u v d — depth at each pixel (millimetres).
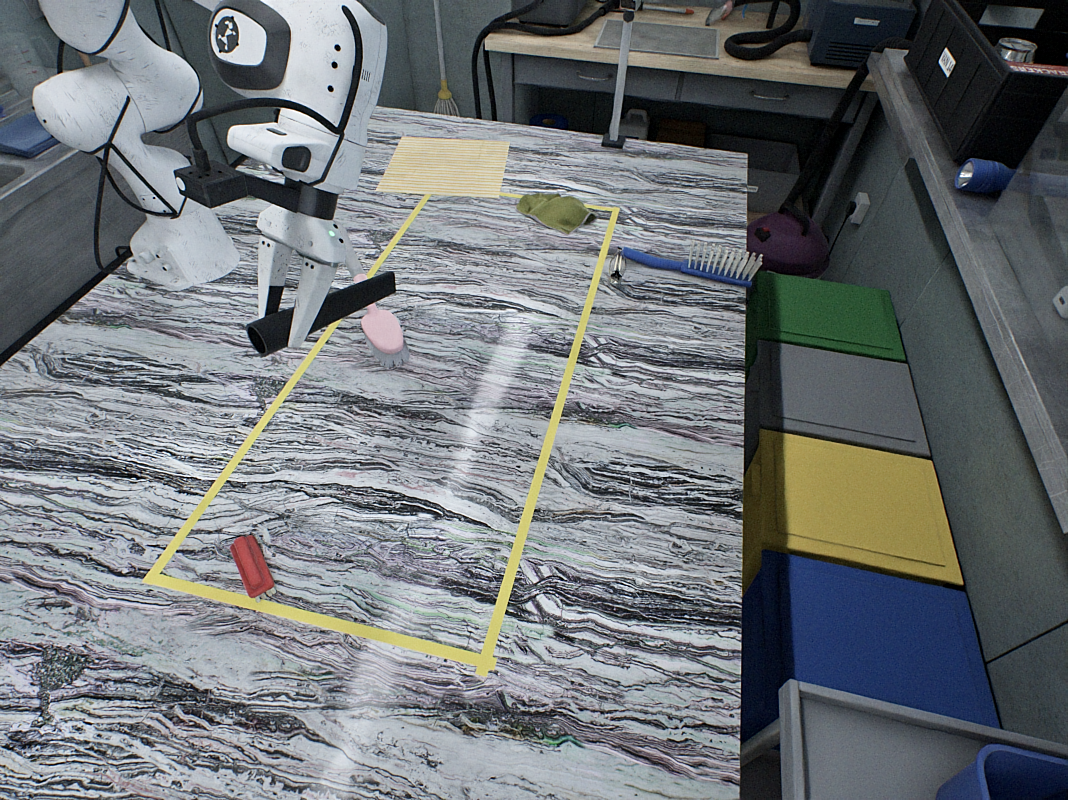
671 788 643
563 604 776
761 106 2218
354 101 578
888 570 1172
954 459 1348
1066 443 563
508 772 650
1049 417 585
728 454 942
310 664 720
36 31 1988
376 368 1052
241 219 1357
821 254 2038
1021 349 649
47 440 934
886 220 2003
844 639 1070
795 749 681
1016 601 1072
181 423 962
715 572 809
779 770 974
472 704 694
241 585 784
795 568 1159
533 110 2931
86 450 923
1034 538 1058
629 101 2883
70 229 1622
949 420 1398
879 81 1712
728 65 2094
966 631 1089
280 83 570
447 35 2851
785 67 2087
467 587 788
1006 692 1054
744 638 1226
